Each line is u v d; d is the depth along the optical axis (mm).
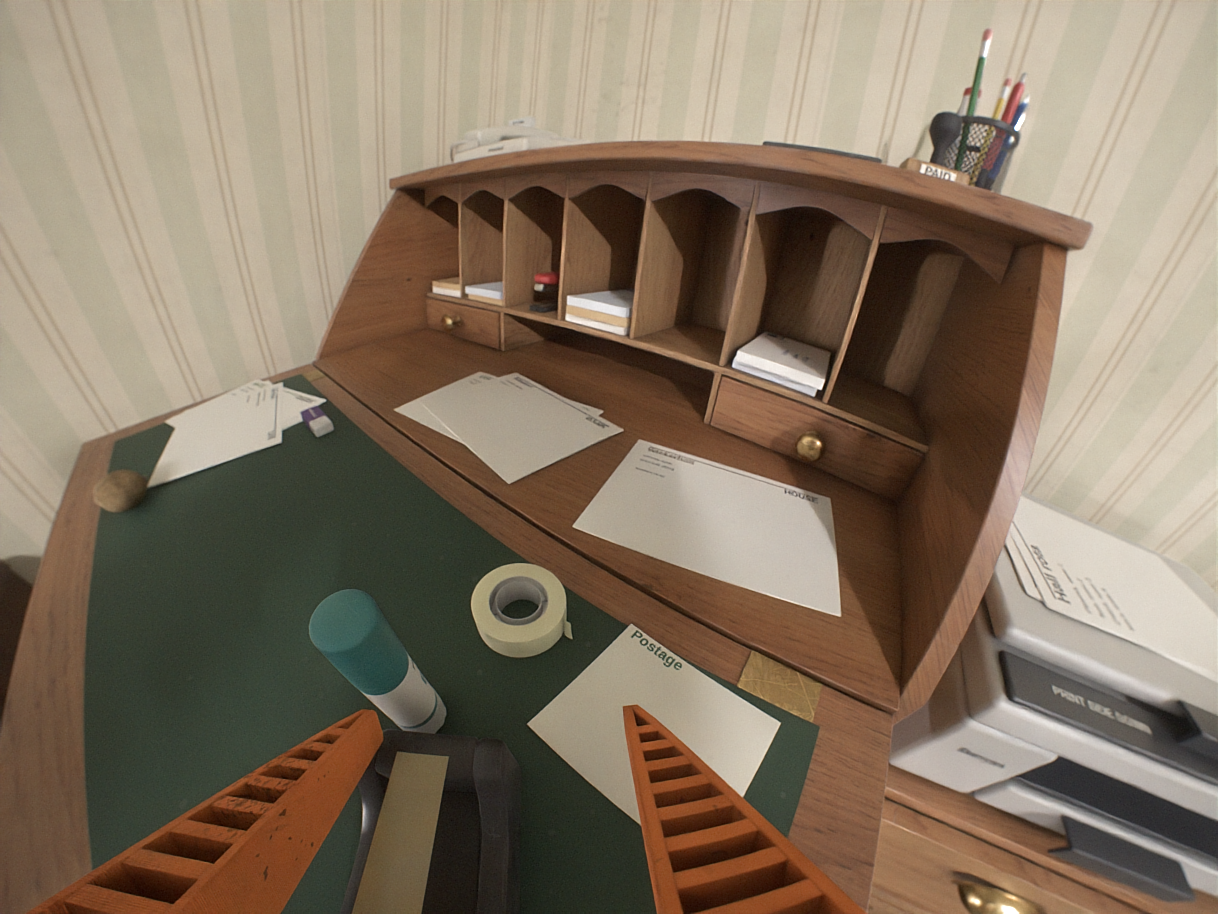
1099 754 123
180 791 84
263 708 125
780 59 352
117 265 254
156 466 240
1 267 162
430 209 570
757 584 248
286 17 271
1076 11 167
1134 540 322
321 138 396
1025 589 204
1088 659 152
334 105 384
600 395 481
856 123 349
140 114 211
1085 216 249
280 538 216
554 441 371
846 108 346
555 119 561
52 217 185
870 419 344
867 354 462
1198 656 138
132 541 173
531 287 583
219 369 414
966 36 233
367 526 245
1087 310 285
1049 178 256
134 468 234
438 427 371
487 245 594
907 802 209
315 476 279
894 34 270
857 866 104
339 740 76
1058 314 160
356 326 553
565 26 456
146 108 213
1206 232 179
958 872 195
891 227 255
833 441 366
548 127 576
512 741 147
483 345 612
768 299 492
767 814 126
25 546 229
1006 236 193
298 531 226
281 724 123
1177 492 272
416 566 225
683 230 452
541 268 582
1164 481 280
